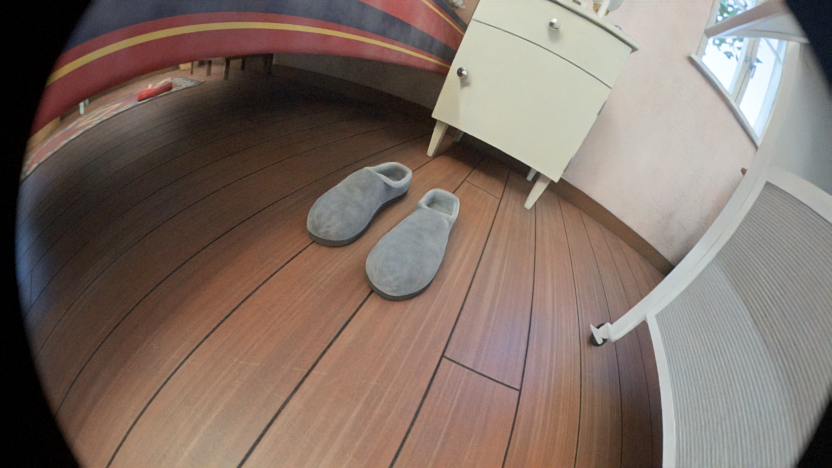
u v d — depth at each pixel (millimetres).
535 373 312
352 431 186
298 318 254
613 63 395
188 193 292
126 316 115
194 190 304
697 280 202
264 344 212
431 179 640
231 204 326
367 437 187
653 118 664
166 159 312
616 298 559
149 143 311
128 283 139
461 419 233
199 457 85
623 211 930
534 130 580
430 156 763
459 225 524
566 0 337
